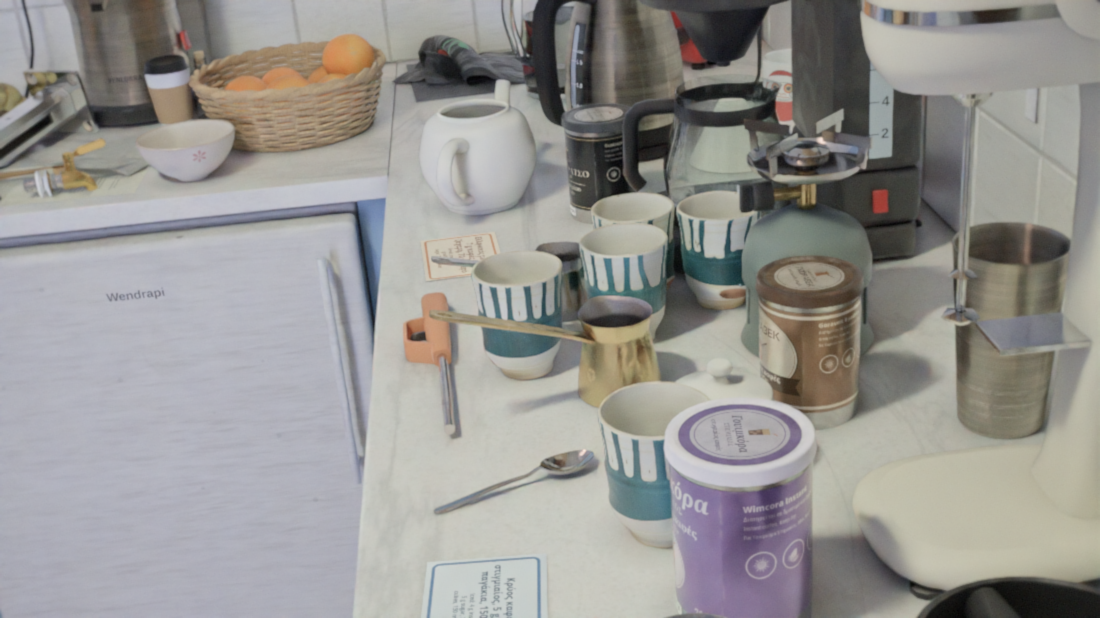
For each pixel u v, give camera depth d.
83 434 1.866
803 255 1.112
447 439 1.124
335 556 1.982
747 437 0.829
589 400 1.154
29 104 1.997
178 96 1.998
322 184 1.763
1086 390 0.875
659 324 1.292
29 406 1.842
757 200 1.167
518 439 1.114
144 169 1.876
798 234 1.162
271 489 1.927
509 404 1.171
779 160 1.195
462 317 1.085
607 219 1.278
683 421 0.854
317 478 1.926
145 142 1.819
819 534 0.958
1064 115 1.139
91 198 1.780
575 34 1.705
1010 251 1.061
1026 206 1.239
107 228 1.818
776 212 1.198
